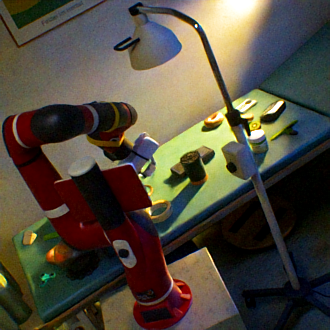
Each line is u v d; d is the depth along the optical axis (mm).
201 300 1696
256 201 2752
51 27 2126
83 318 1949
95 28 2218
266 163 2058
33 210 2405
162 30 1793
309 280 2306
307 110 2253
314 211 2643
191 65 2469
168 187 2187
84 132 1501
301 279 2135
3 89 2153
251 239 2538
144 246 1587
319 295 2222
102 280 1893
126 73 2349
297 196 2784
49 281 1985
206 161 2236
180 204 2058
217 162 2197
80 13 2154
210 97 2576
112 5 2213
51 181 1569
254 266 2499
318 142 2082
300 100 2337
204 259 1844
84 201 1537
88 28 2206
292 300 2092
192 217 1968
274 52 2635
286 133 2173
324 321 2112
